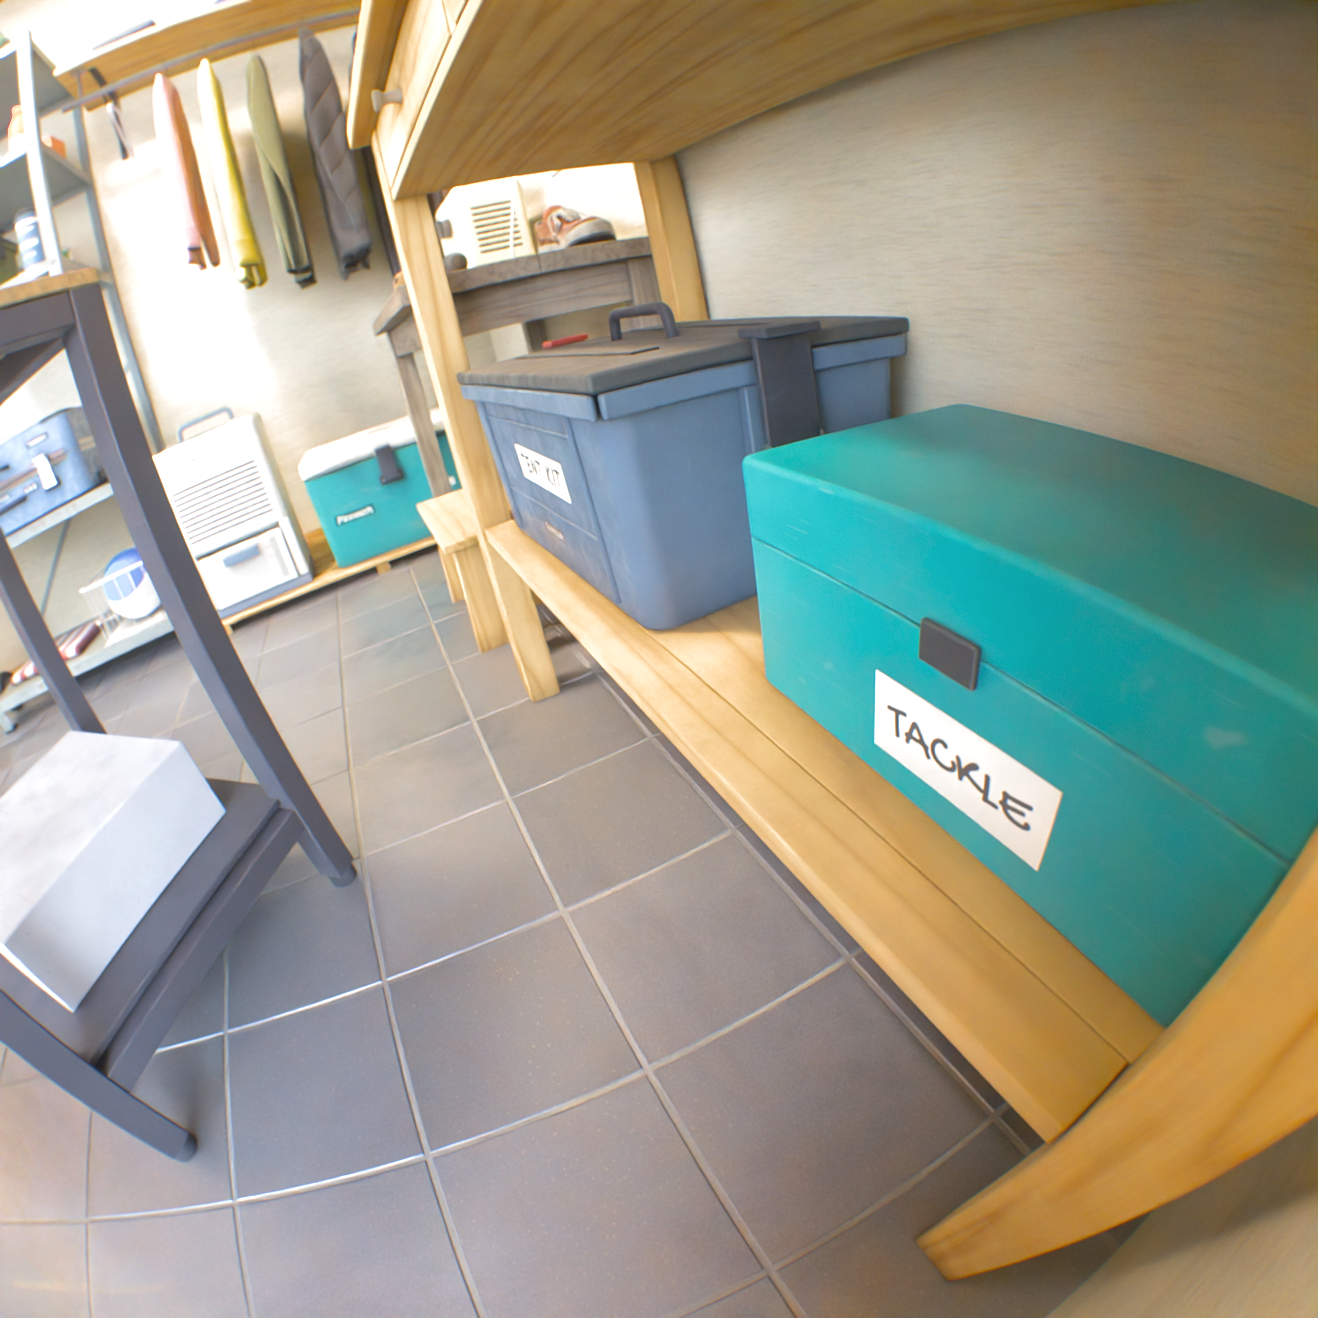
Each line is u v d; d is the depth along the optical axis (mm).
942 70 337
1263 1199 101
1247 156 172
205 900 505
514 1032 505
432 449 1437
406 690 1072
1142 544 177
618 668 466
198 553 1422
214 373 1636
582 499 503
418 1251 327
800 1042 445
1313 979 57
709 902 594
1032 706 200
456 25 252
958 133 365
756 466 329
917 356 540
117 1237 296
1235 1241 92
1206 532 174
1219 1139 74
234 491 1406
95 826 458
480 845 724
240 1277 290
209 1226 329
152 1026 399
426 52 310
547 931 601
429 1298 291
